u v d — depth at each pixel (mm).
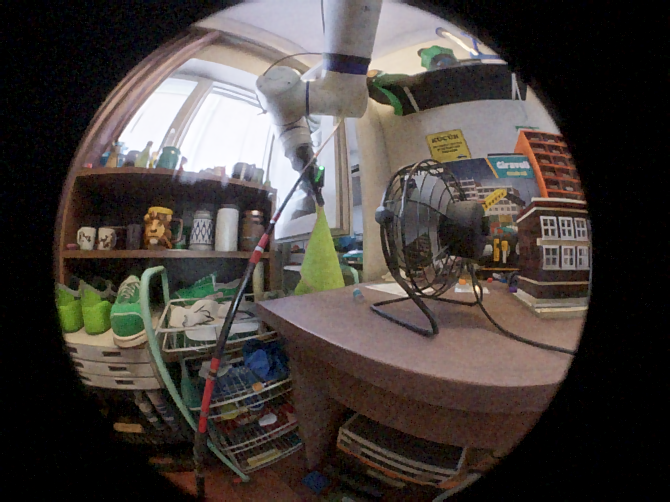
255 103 869
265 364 348
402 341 110
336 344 116
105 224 203
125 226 293
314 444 253
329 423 294
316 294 299
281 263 857
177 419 153
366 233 492
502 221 285
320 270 379
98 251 130
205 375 269
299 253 820
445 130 452
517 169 200
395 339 115
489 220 99
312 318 174
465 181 365
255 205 659
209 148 1784
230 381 407
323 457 281
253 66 545
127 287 192
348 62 140
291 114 274
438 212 119
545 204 55
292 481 173
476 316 124
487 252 333
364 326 148
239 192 506
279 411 461
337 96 224
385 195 146
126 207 285
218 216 443
